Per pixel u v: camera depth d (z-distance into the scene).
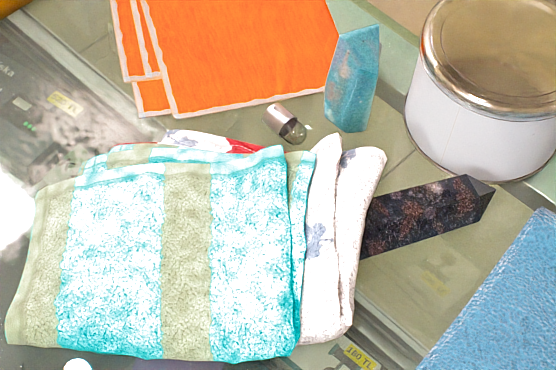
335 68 0.591
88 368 0.515
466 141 0.589
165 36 0.664
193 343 0.521
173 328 0.521
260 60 0.657
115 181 0.568
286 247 0.533
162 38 0.663
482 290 0.572
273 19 0.679
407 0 2.042
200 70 0.649
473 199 0.575
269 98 0.642
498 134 0.576
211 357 0.524
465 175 0.584
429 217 0.568
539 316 0.560
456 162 0.608
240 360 0.521
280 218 0.539
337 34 0.671
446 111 0.583
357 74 0.584
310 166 0.562
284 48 0.664
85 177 0.577
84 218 0.557
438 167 0.619
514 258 0.579
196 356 0.524
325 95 0.612
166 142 0.608
